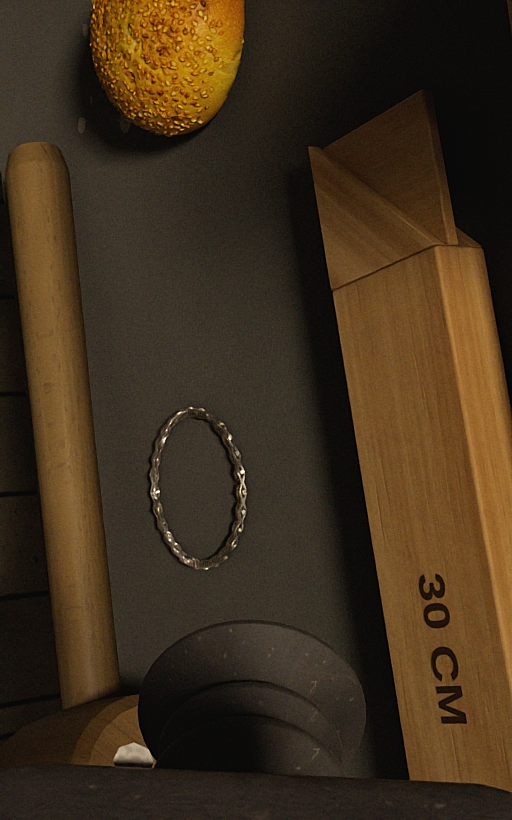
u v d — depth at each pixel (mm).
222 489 446
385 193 351
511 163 330
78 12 521
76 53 524
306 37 398
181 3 407
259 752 122
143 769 71
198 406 457
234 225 434
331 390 394
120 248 499
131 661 504
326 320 395
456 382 324
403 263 338
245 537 436
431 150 335
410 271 336
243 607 438
